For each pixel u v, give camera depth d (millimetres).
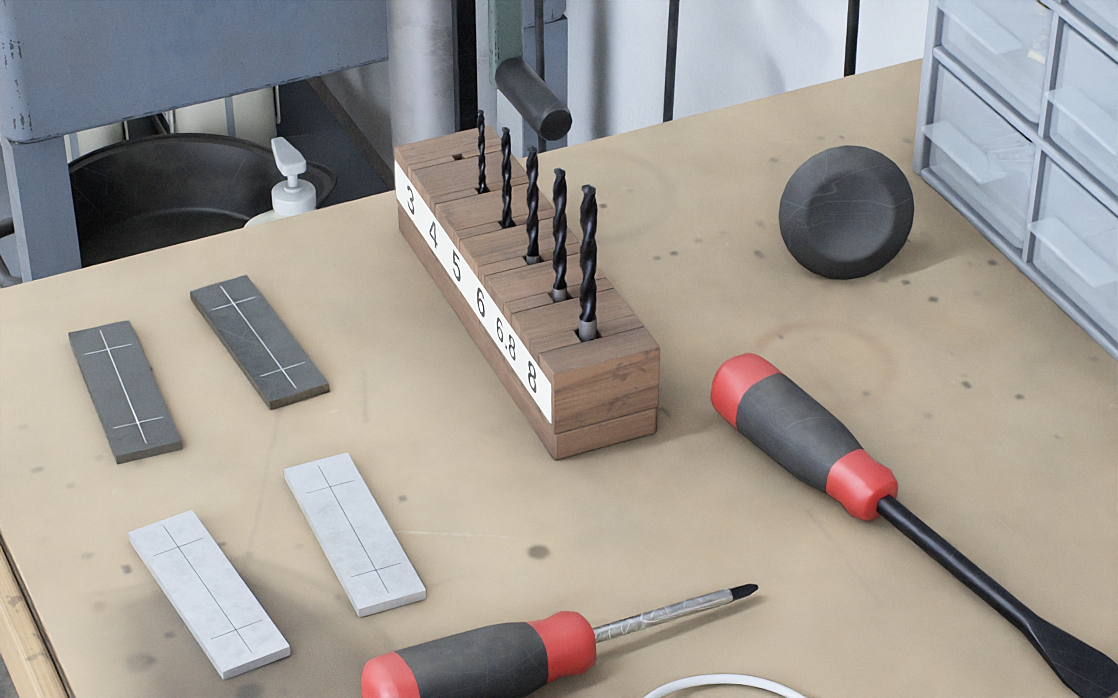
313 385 1199
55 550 1113
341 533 1114
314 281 1274
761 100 1412
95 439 1174
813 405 1146
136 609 1083
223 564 1098
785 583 1096
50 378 1211
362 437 1176
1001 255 1292
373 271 1281
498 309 1182
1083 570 1102
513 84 1572
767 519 1129
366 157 2886
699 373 1214
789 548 1114
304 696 1041
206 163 2578
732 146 1374
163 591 1092
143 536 1113
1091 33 1170
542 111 1544
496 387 1206
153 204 2589
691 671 1053
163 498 1141
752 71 1928
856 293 1266
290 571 1102
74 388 1205
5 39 1881
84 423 1184
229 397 1199
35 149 1944
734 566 1105
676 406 1194
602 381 1145
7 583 1096
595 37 2189
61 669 1059
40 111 1923
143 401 1189
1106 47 1161
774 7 1867
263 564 1106
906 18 1696
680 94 2058
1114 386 1206
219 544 1116
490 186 1252
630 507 1136
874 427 1181
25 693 1076
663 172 1354
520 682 1025
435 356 1225
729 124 1392
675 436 1176
